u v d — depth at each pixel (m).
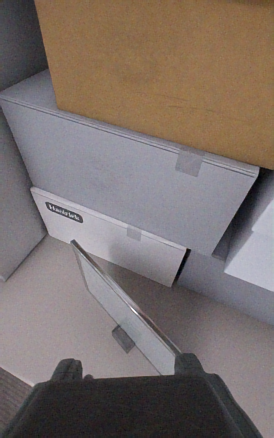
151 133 0.188
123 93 0.173
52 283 0.347
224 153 0.175
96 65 0.166
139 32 0.141
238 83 0.140
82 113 0.201
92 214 0.294
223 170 0.177
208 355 0.299
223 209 0.204
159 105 0.169
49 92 0.228
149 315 0.326
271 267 0.217
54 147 0.240
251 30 0.121
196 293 0.349
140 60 0.152
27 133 0.243
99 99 0.185
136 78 0.162
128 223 0.282
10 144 0.266
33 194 0.319
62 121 0.210
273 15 0.114
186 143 0.182
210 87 0.147
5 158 0.266
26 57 0.246
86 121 0.199
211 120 0.161
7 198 0.290
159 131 0.184
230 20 0.121
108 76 0.169
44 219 0.361
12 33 0.223
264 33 0.120
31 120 0.226
